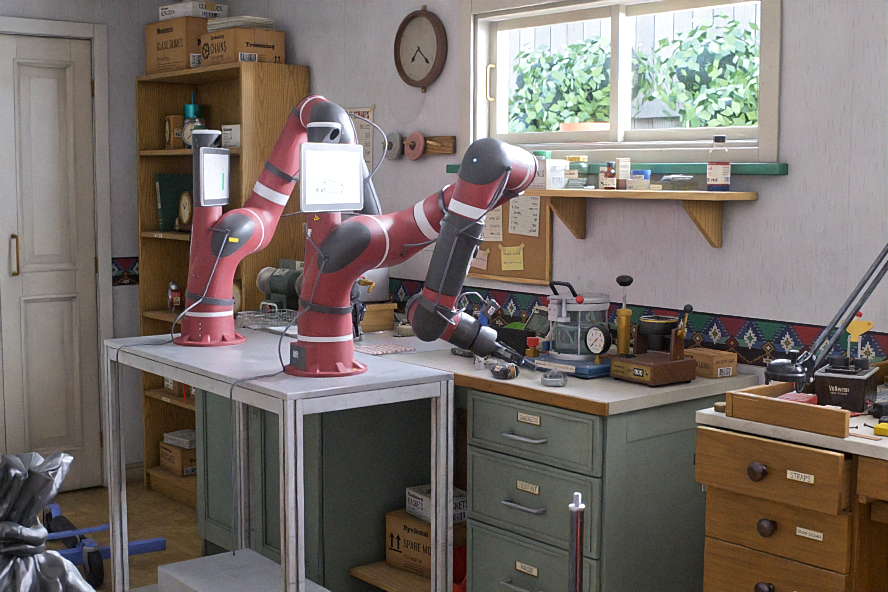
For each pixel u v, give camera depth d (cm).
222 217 340.2
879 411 238.4
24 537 145.3
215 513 423.2
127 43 523.1
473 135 393.2
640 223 340.4
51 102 503.5
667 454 293.4
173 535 461.6
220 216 341.0
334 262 283.0
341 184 292.7
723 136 305.6
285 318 420.7
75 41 507.7
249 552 362.6
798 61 297.3
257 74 447.3
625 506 284.7
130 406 538.3
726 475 238.0
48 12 498.8
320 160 284.6
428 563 369.8
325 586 373.4
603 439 278.5
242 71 443.1
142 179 515.0
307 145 279.8
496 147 268.3
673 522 297.2
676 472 296.3
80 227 516.2
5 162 492.5
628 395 283.4
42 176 503.7
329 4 450.3
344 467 374.5
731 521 242.6
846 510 224.1
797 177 299.8
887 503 222.4
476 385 308.1
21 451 506.9
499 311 388.4
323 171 285.9
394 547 380.2
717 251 320.4
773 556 235.3
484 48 390.7
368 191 350.3
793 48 298.2
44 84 500.9
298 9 466.5
